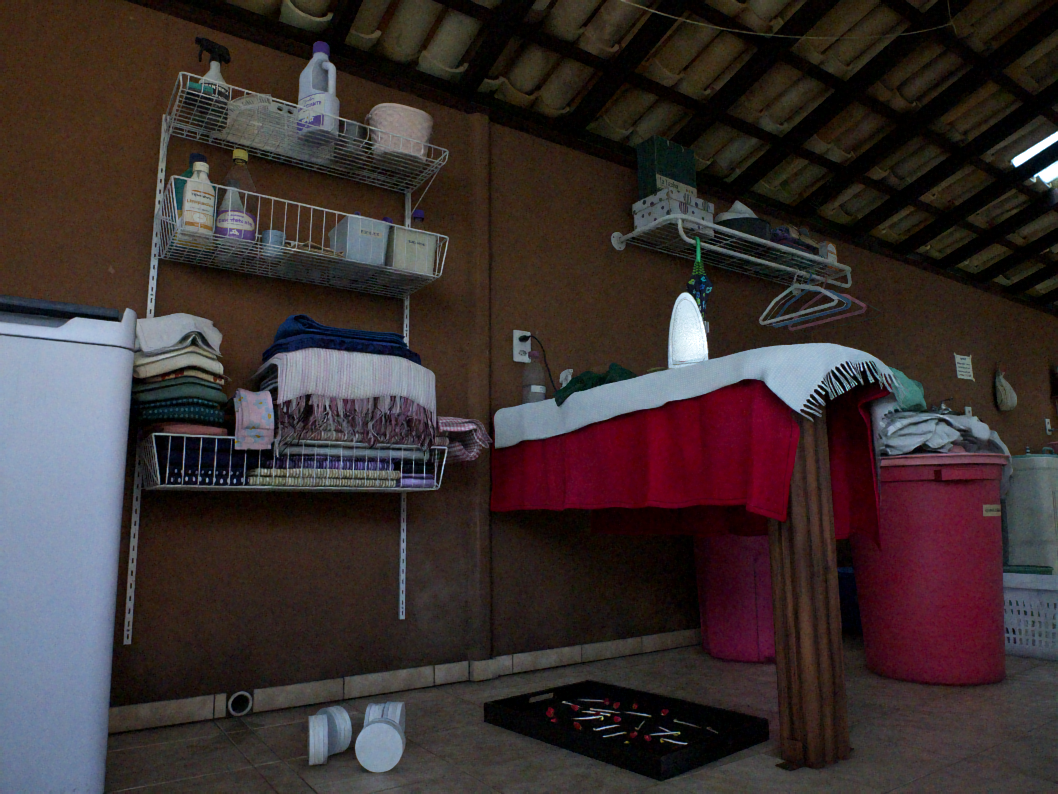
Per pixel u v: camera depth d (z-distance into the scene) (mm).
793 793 1378
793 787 1408
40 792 1189
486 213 2643
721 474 1642
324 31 2595
